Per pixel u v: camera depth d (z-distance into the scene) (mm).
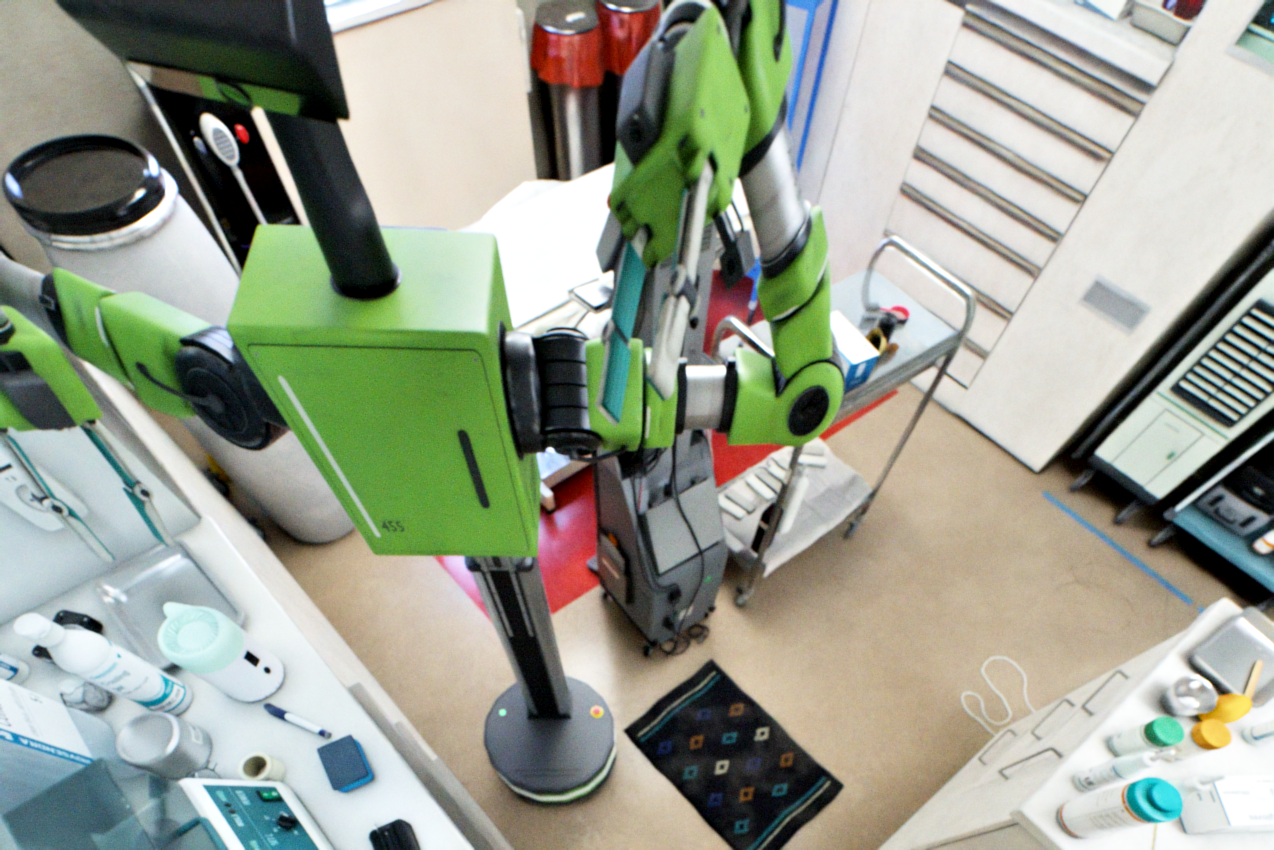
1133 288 1751
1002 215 1874
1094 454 2139
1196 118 1465
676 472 1432
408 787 709
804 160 2221
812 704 1916
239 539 1173
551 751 1538
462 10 1932
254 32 279
